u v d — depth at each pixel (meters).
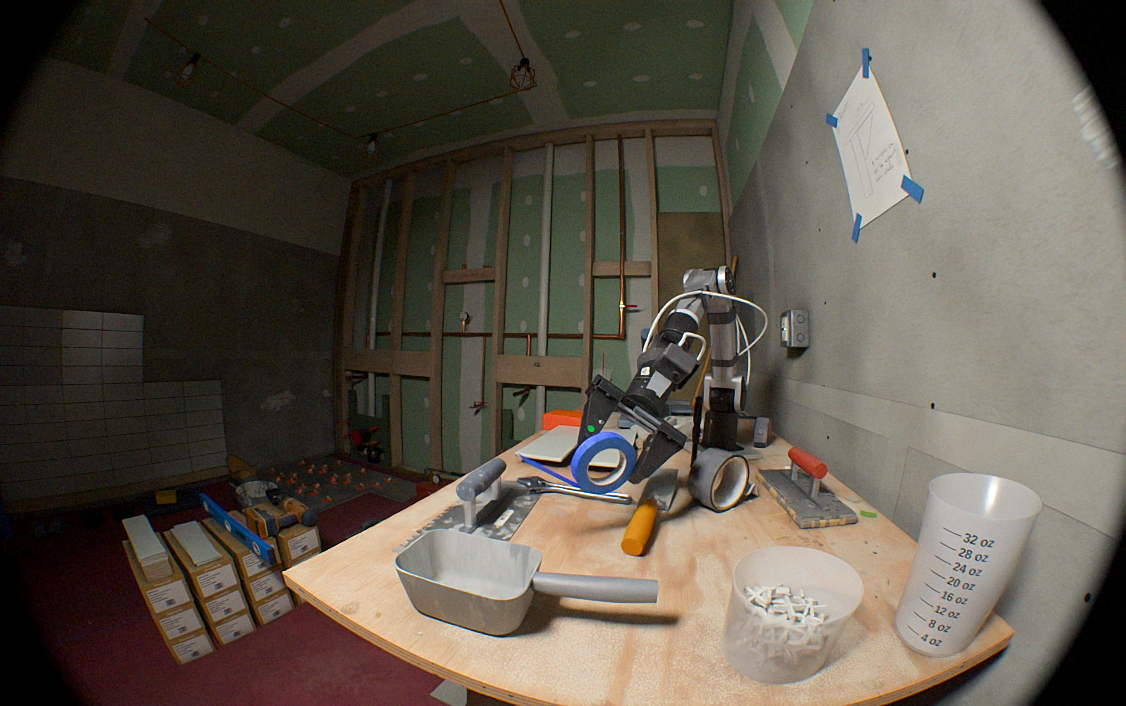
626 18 1.146
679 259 1.950
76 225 0.571
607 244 2.220
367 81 1.504
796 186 0.798
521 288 2.394
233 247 1.753
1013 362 0.153
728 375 0.728
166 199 1.178
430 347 2.613
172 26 0.471
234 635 0.565
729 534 0.387
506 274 2.430
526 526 0.431
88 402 0.739
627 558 0.353
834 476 0.583
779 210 0.970
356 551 0.318
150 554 0.407
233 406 1.810
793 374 0.904
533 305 2.365
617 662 0.195
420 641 0.204
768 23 0.670
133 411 1.052
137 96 0.685
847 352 0.583
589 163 2.104
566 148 2.315
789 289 0.940
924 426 0.316
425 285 2.641
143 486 1.027
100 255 0.787
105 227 0.784
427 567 0.287
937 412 0.290
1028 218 0.107
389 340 2.745
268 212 2.001
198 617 0.472
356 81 1.482
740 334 1.636
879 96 0.322
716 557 0.337
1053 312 0.090
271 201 2.007
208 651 0.442
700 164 2.033
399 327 2.595
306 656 0.643
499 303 2.283
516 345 2.397
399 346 2.602
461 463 2.518
